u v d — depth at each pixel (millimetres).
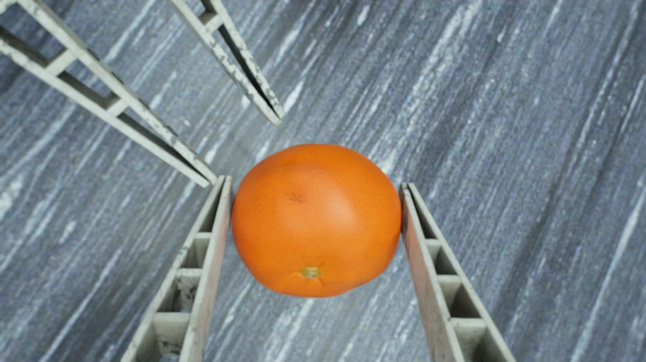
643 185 273
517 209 250
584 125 266
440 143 242
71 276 194
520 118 255
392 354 226
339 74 231
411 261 127
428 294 111
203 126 213
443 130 243
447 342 96
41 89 197
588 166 264
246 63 104
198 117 213
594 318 257
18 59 83
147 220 204
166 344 100
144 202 204
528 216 252
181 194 208
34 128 195
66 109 199
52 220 194
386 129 235
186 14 93
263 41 223
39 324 190
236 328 209
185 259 111
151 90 208
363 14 237
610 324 259
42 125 196
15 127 194
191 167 111
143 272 201
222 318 208
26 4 80
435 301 105
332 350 219
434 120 242
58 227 195
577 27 270
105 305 197
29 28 198
